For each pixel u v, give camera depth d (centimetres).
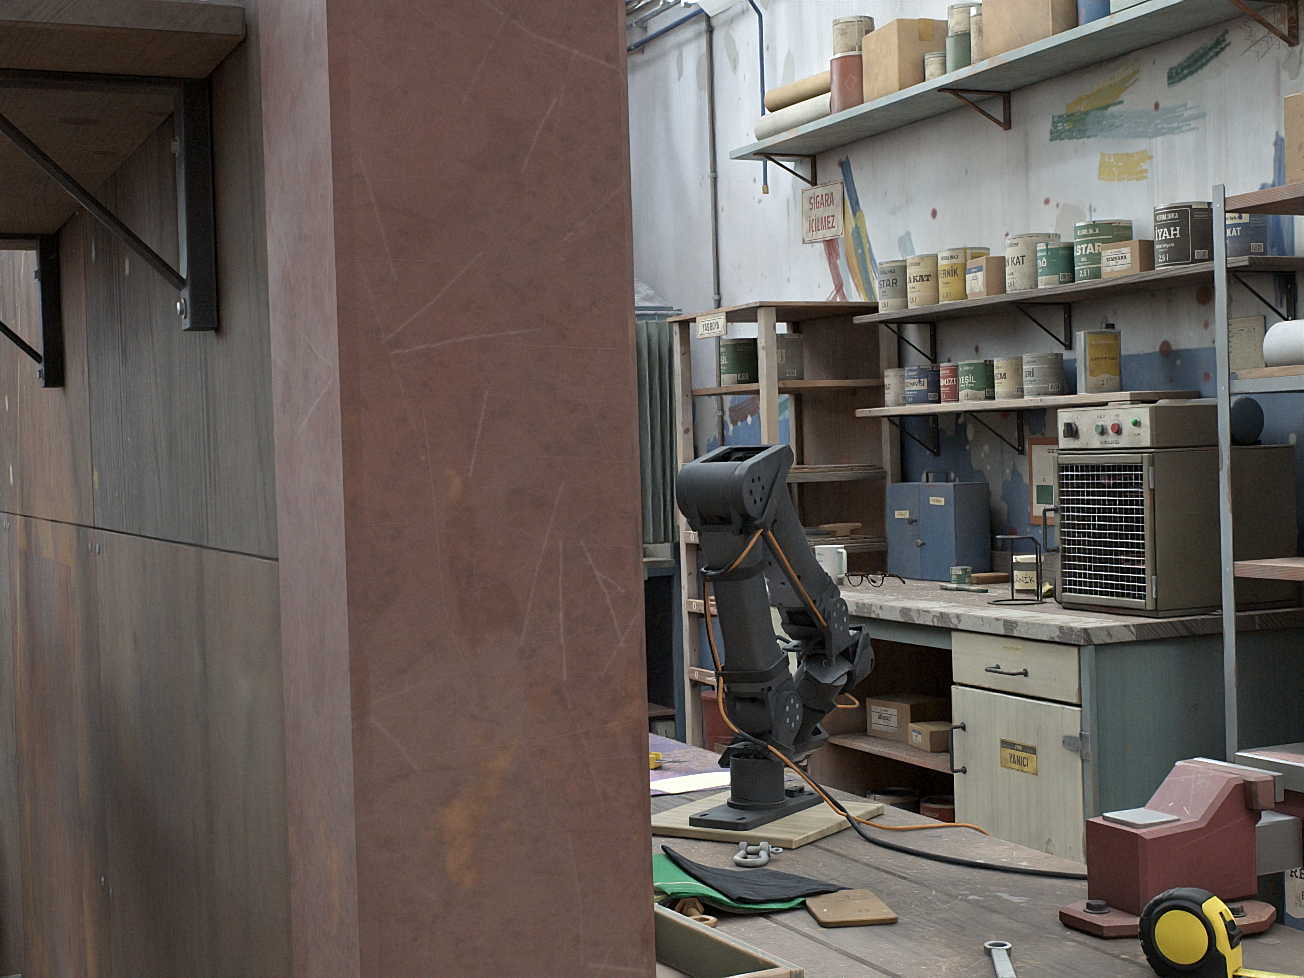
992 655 445.6
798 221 672.4
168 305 148.9
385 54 90.0
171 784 156.2
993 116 560.0
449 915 91.6
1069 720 418.8
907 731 520.1
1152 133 494.3
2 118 124.9
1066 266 504.5
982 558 555.9
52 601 231.5
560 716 94.0
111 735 188.0
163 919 162.1
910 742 515.6
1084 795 414.8
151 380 157.7
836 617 215.8
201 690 141.7
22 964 287.0
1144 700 421.2
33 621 253.1
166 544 154.0
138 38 116.8
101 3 114.4
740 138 711.4
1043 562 535.4
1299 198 383.8
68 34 115.1
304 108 94.2
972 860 185.5
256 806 125.4
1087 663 412.1
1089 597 444.5
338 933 94.2
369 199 89.7
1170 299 490.4
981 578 544.0
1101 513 440.3
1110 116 509.9
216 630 135.8
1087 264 492.7
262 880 124.5
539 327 93.4
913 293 567.5
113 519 181.0
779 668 205.0
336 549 91.7
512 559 92.9
